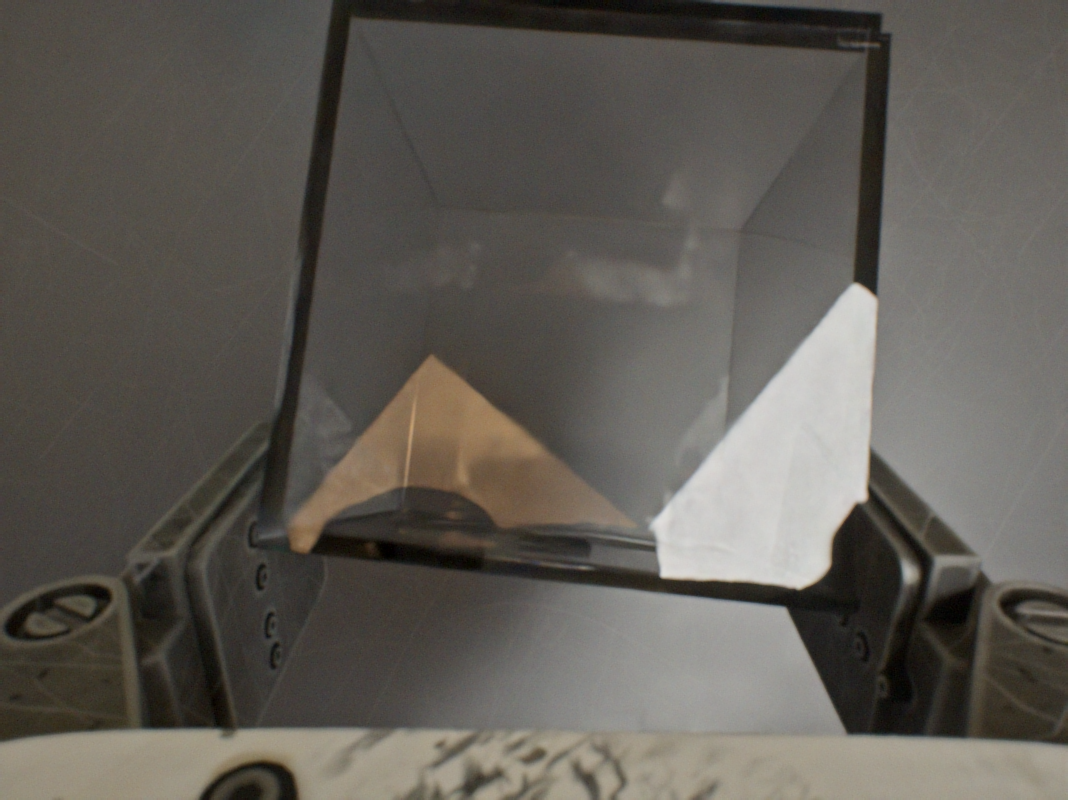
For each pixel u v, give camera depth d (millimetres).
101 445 313
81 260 327
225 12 341
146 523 306
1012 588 74
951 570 75
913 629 79
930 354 291
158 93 337
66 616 73
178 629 77
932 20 313
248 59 336
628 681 281
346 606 294
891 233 300
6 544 309
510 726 282
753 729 275
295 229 321
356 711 287
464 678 286
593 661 283
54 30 347
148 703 75
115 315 322
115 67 341
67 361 320
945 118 306
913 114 308
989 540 279
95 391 317
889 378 291
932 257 297
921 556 77
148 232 327
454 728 283
